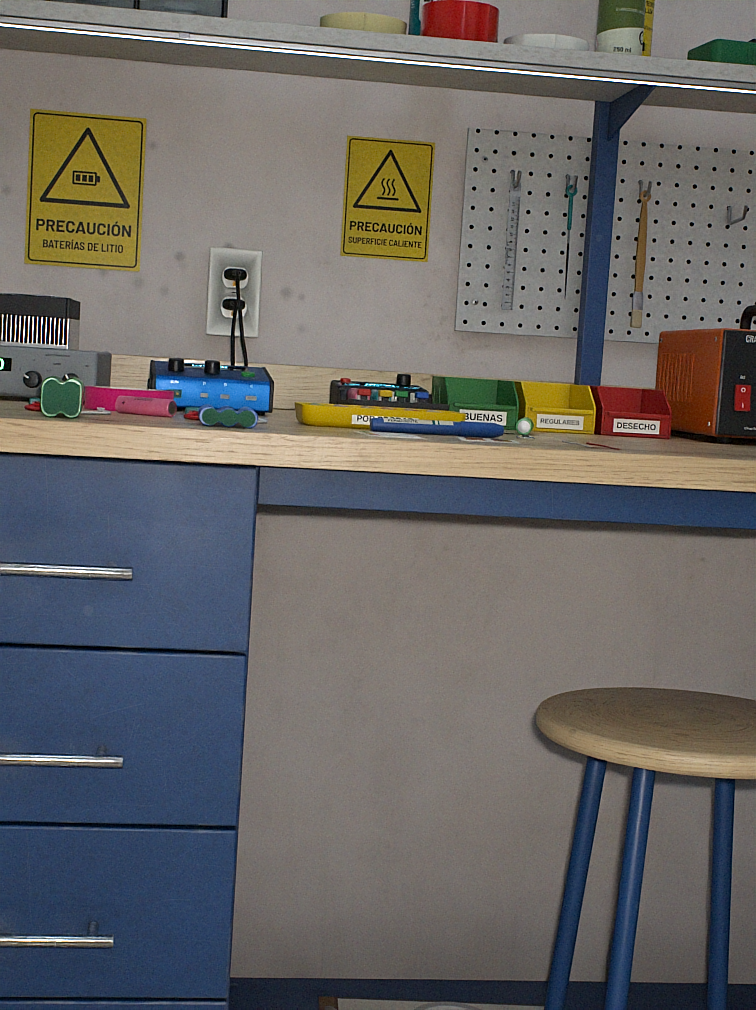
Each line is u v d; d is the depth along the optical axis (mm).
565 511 1510
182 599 1446
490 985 2191
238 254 2069
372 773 2196
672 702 1723
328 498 1479
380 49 1829
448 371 2157
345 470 1479
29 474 1418
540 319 2144
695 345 1922
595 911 2257
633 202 2145
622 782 2244
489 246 2125
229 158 2092
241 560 1449
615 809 2246
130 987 1474
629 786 2246
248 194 2100
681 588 2228
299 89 2096
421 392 1854
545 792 2231
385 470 1430
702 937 2281
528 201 2127
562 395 2001
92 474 1425
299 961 2208
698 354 1909
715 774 1491
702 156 2151
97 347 2093
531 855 2237
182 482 1436
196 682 1455
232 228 2101
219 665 1456
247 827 2180
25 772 1442
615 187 2092
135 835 1461
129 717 1450
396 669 2186
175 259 2096
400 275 2136
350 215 2118
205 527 1442
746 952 2292
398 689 2189
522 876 2238
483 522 2183
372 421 1580
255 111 2091
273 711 2170
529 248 2133
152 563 1439
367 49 1831
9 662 1431
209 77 2079
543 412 1875
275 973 2205
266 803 2181
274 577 2153
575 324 2151
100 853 1458
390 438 1457
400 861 2213
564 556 2202
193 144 2085
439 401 1919
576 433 1883
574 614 2212
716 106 2064
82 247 2077
